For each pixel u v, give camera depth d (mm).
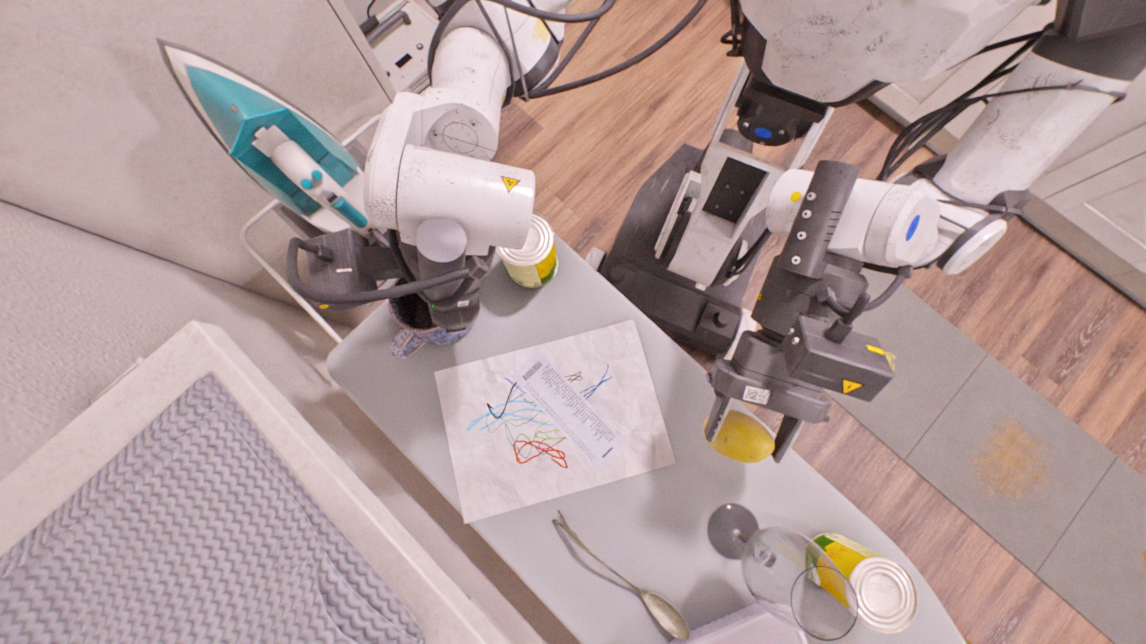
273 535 204
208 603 193
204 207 671
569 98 1767
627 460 616
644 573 589
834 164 366
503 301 659
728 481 613
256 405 223
